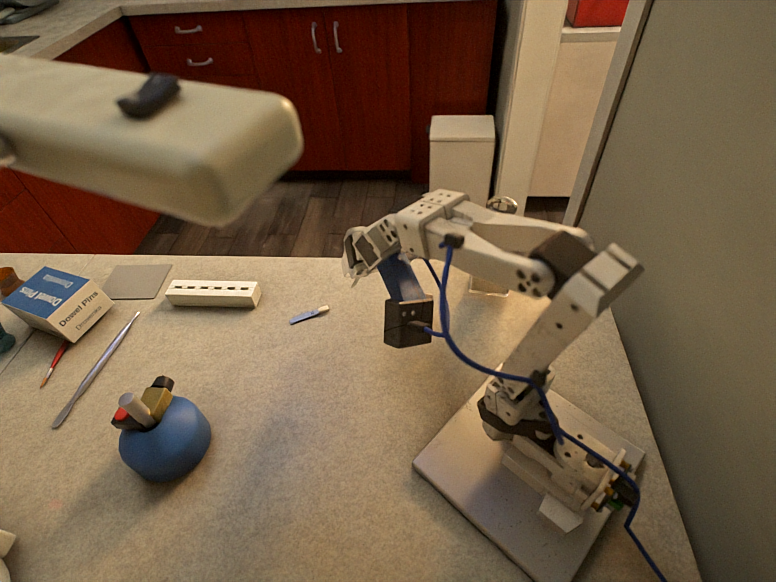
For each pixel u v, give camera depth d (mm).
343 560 381
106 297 583
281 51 1869
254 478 435
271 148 167
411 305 380
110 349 548
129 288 628
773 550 354
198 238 2130
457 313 564
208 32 1835
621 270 234
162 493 430
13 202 1366
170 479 431
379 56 1851
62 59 1532
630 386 479
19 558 397
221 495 425
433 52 1848
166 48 1898
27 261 686
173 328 574
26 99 184
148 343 560
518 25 1480
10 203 1356
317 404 487
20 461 460
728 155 421
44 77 200
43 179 1470
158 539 401
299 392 498
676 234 509
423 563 376
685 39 498
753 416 380
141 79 191
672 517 389
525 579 364
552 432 356
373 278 616
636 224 610
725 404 417
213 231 2161
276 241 2080
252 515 411
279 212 2237
